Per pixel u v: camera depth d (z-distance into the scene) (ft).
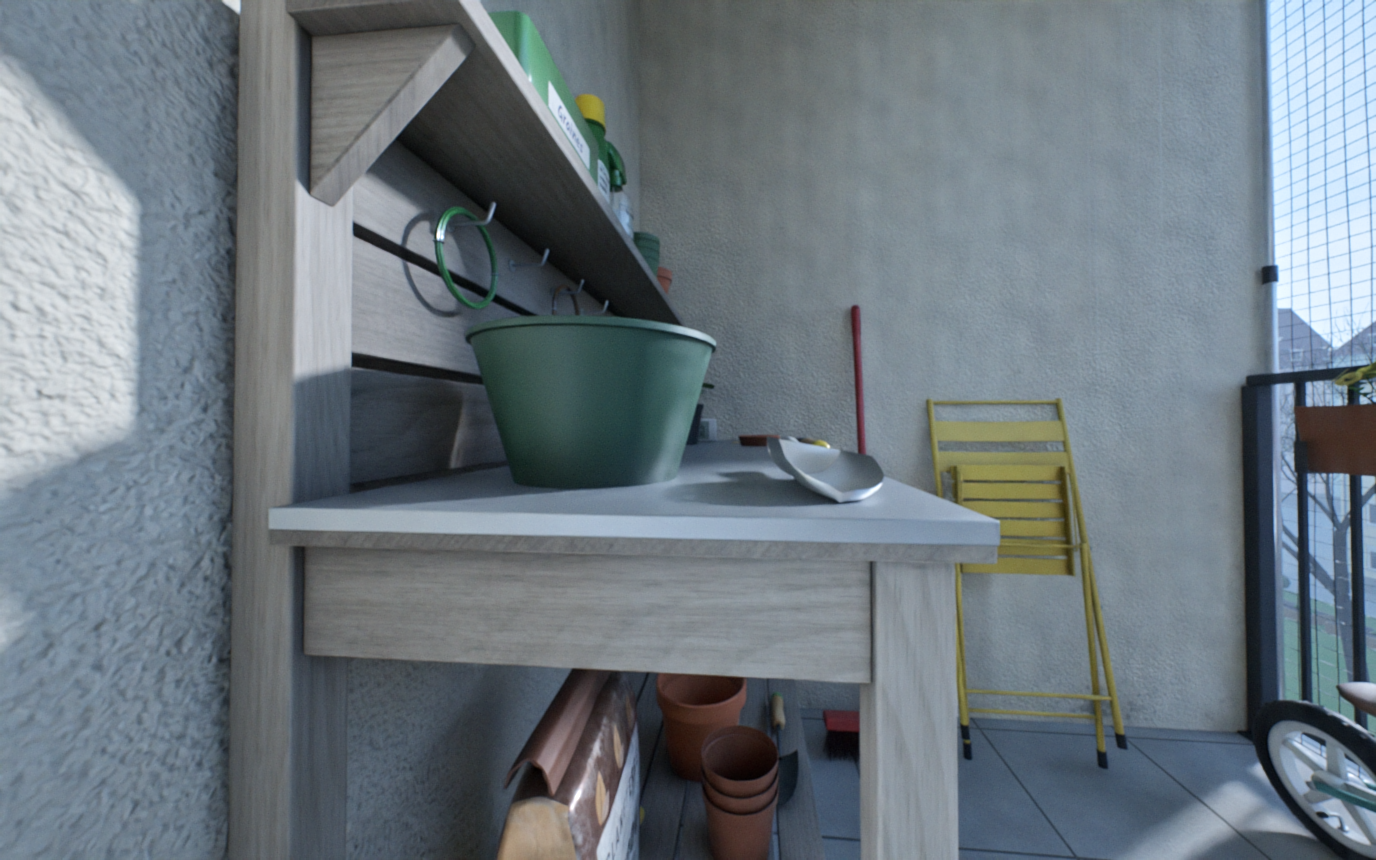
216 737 1.011
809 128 4.786
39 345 0.760
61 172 0.785
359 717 1.382
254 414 0.980
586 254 2.323
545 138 1.377
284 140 0.983
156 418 0.910
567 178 1.602
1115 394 4.469
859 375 4.519
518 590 0.946
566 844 1.308
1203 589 4.370
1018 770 3.855
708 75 4.896
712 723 2.653
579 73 3.197
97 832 0.826
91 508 0.820
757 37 4.852
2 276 0.723
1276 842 3.190
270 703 0.967
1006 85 4.607
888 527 0.803
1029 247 4.564
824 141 4.770
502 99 1.211
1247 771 3.840
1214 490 4.374
